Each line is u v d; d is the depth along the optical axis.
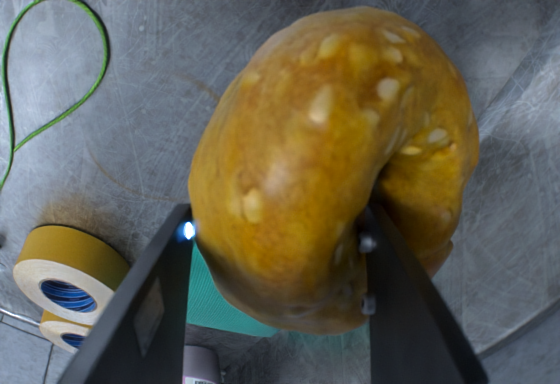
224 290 0.099
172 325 0.086
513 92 0.219
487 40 0.201
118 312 0.058
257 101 0.076
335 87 0.071
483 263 0.214
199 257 0.347
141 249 0.347
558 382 0.138
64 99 0.232
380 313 0.086
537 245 0.175
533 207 0.186
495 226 0.214
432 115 0.091
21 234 0.337
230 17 0.199
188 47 0.212
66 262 0.297
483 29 0.196
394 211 0.119
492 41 0.201
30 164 0.271
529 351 0.169
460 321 0.215
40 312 0.467
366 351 0.296
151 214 0.313
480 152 0.245
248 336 0.484
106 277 0.321
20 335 0.470
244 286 0.089
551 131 0.182
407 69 0.079
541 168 0.186
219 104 0.100
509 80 0.219
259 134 0.075
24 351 0.456
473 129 0.103
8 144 0.255
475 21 0.192
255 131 0.075
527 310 0.167
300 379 0.376
